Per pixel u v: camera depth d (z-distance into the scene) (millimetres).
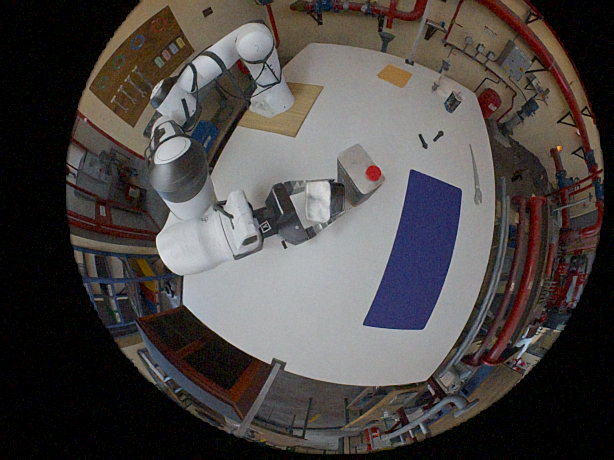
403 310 387
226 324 361
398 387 378
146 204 1289
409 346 335
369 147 552
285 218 216
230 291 409
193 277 412
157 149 120
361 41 1473
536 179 1278
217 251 168
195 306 368
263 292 416
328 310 401
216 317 366
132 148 500
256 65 345
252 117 593
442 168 527
